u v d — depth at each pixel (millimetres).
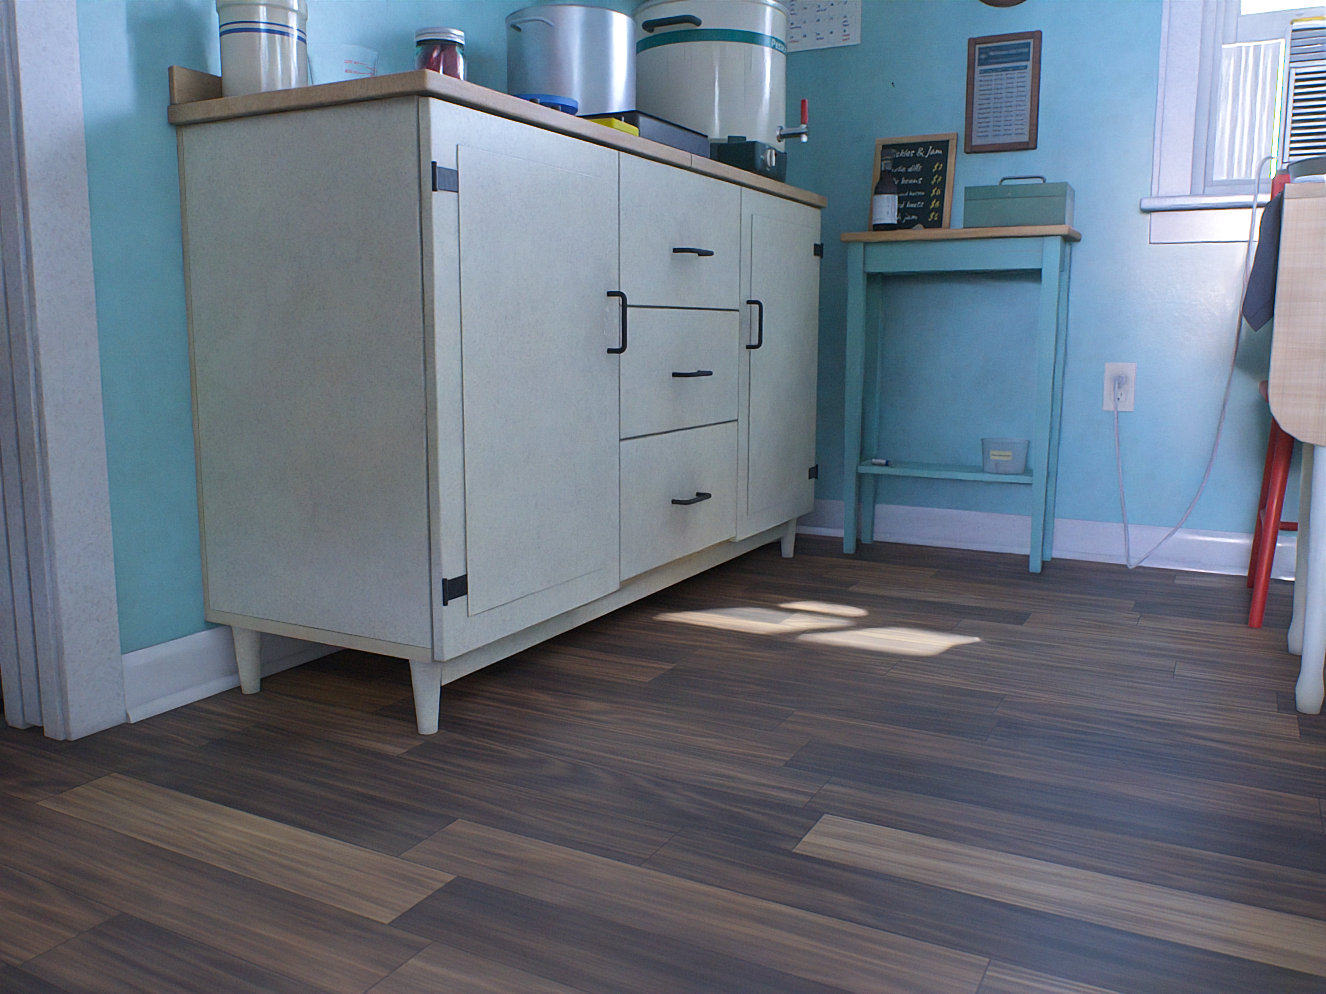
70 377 1410
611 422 1766
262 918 1017
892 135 2742
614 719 1546
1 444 1426
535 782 1329
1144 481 2569
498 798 1283
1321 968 939
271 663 1745
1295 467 2417
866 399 2782
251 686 1644
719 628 2020
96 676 1474
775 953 964
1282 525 2141
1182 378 2502
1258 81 2392
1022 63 2560
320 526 1502
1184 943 979
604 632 1991
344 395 1450
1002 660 1828
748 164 2193
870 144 2771
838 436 2912
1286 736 1484
